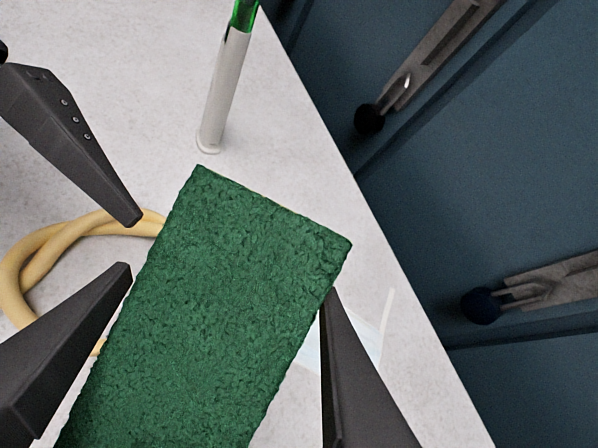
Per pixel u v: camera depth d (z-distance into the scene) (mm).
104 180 134
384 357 347
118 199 136
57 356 78
